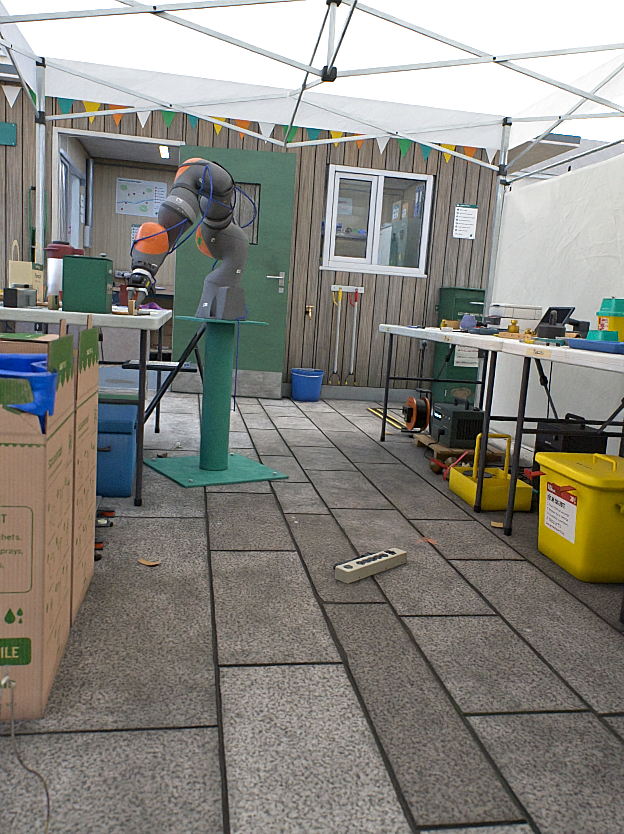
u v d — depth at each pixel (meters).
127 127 5.797
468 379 6.272
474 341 2.996
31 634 1.335
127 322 2.527
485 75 4.408
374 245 6.308
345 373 6.445
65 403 1.487
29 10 3.653
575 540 2.319
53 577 1.428
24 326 5.216
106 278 2.520
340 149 6.117
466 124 4.686
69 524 1.622
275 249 5.959
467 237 6.433
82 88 4.284
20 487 1.288
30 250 5.820
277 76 4.385
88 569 1.965
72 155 7.229
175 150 7.753
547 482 2.493
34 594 1.324
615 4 3.236
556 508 2.435
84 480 1.816
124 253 8.700
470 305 6.175
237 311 3.229
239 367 6.110
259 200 5.903
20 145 5.683
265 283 6.002
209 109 4.426
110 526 2.504
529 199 4.437
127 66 4.301
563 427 3.243
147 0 3.857
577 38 3.611
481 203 6.409
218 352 3.293
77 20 3.981
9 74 5.487
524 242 4.560
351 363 6.379
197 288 6.009
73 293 2.509
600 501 2.227
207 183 2.828
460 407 4.274
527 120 4.409
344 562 2.295
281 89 4.481
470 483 3.137
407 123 4.650
